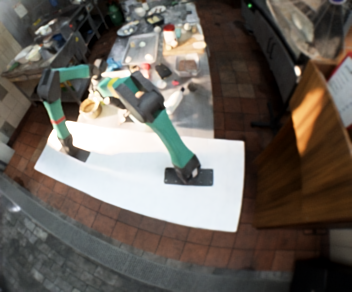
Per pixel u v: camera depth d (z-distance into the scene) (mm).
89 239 1196
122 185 625
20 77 2226
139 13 1502
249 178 810
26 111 2870
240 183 374
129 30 1470
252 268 355
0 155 2285
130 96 412
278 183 451
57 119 705
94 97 1118
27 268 1178
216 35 1871
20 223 1600
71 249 1190
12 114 2643
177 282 629
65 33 1851
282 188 394
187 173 417
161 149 637
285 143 471
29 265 1198
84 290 866
